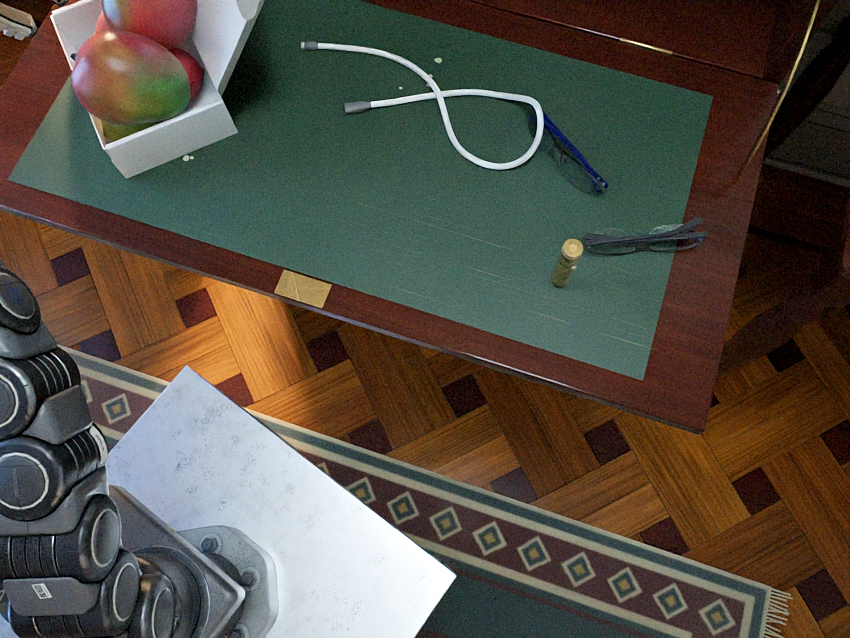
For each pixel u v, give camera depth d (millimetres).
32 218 849
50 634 502
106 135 835
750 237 1663
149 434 890
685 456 1497
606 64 911
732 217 840
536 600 1399
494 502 1460
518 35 926
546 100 893
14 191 852
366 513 859
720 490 1474
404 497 1463
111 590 503
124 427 1511
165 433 890
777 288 1621
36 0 1890
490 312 801
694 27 930
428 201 846
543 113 859
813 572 1422
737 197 849
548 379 776
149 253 826
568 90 898
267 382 1550
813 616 1401
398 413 1527
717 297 807
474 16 936
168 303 1610
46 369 474
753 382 1549
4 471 452
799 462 1493
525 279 814
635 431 1515
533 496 1471
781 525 1452
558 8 941
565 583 1409
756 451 1501
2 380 447
